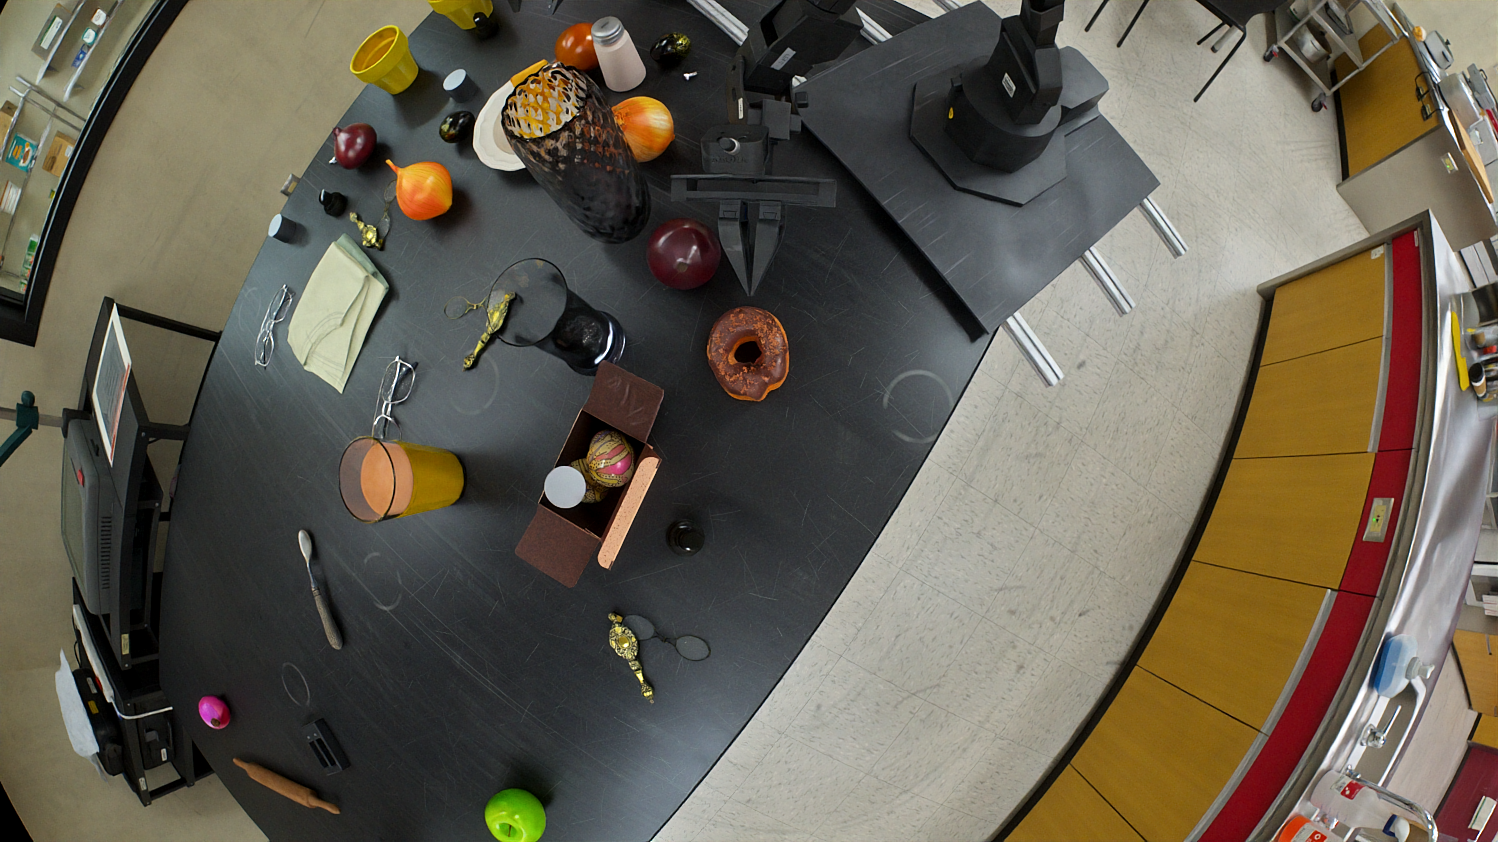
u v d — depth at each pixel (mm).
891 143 568
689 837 1312
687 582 543
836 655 1382
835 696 1367
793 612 537
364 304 574
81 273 442
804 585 540
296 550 552
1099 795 1006
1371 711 443
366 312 575
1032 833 1109
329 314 565
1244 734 712
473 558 549
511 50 633
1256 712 719
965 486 1429
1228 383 1440
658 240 513
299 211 617
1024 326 546
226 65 635
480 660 534
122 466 475
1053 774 1286
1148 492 1409
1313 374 1046
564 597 543
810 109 575
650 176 597
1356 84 1326
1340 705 488
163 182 626
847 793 1325
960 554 1407
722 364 521
